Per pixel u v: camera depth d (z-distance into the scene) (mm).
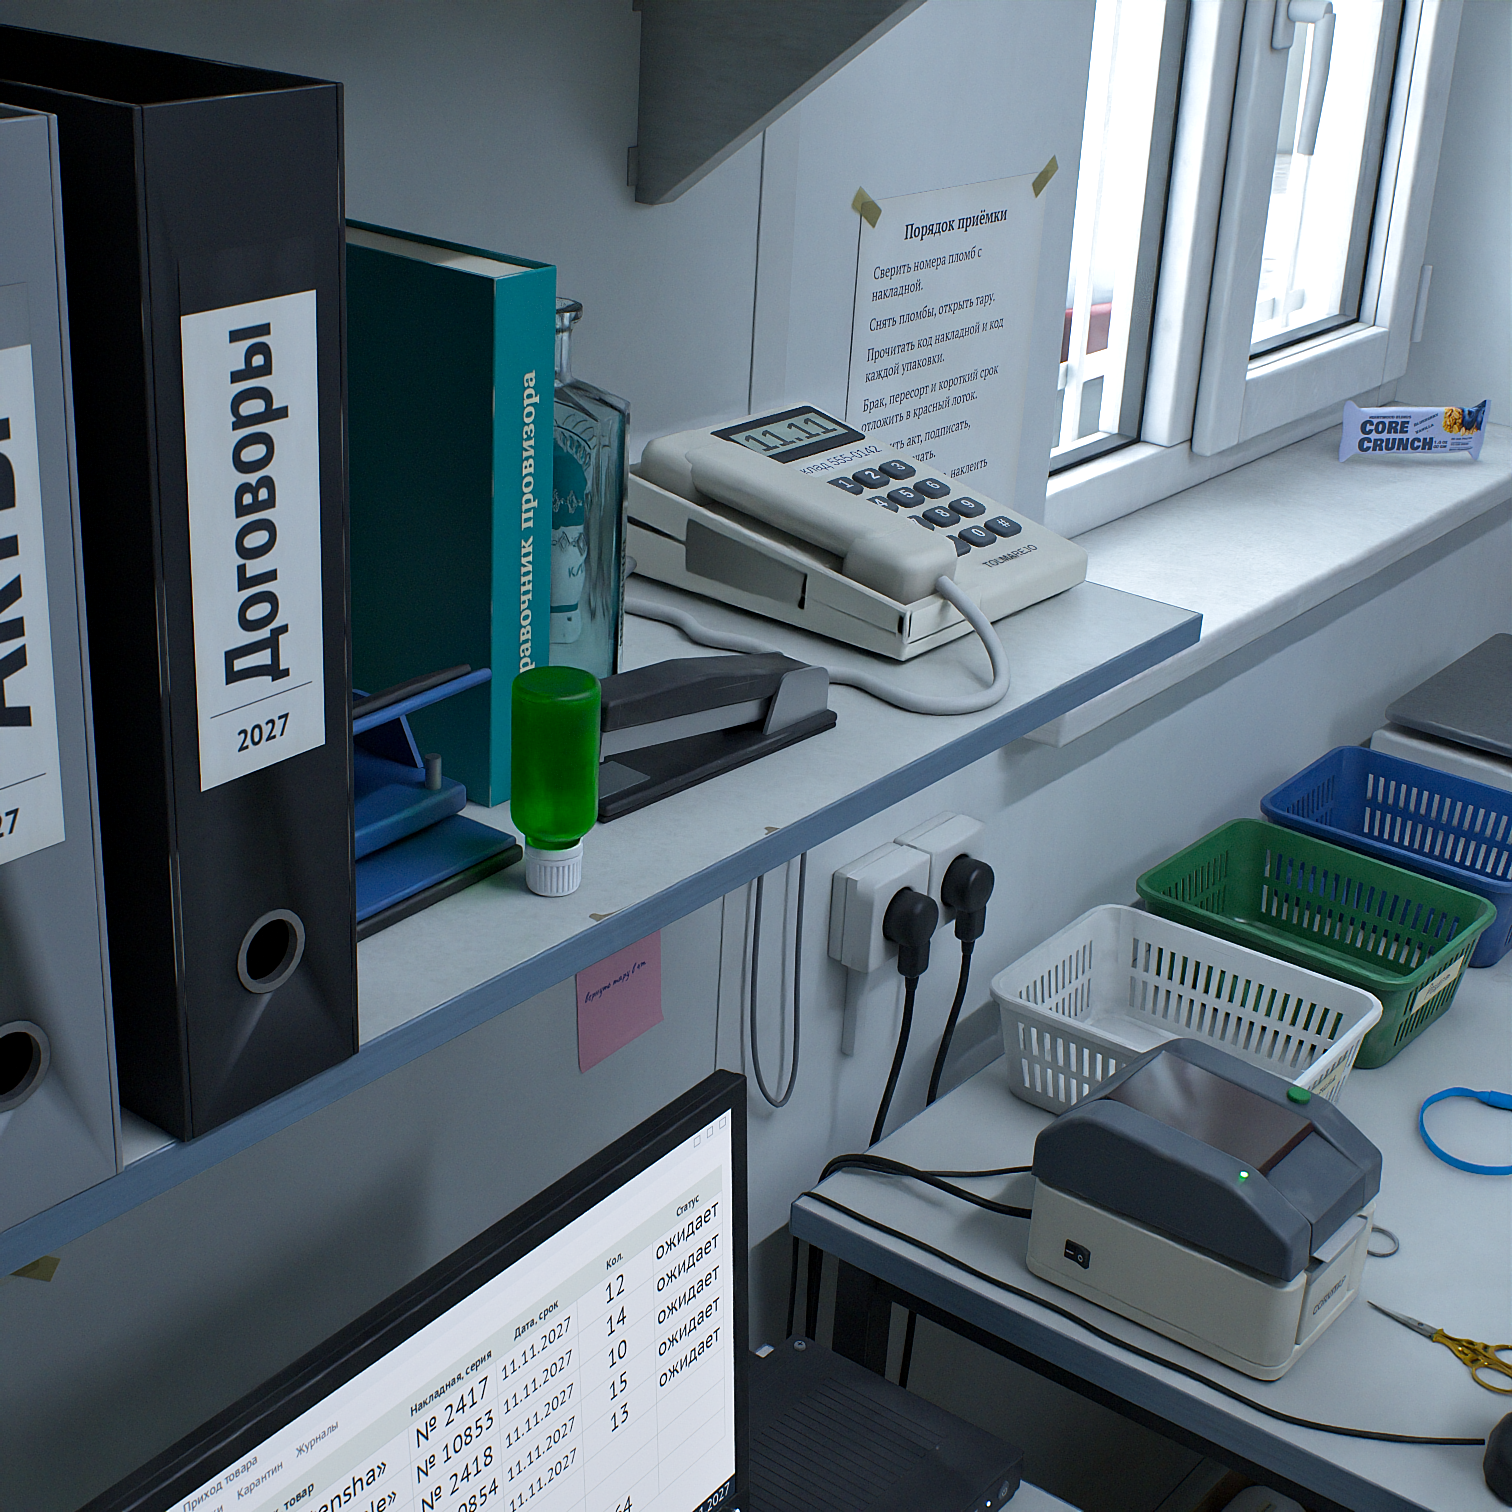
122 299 633
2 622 625
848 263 1393
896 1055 1632
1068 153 1556
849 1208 1590
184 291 639
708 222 1277
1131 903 1987
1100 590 1258
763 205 1308
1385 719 2356
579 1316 1138
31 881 658
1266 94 2041
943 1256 1540
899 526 1162
